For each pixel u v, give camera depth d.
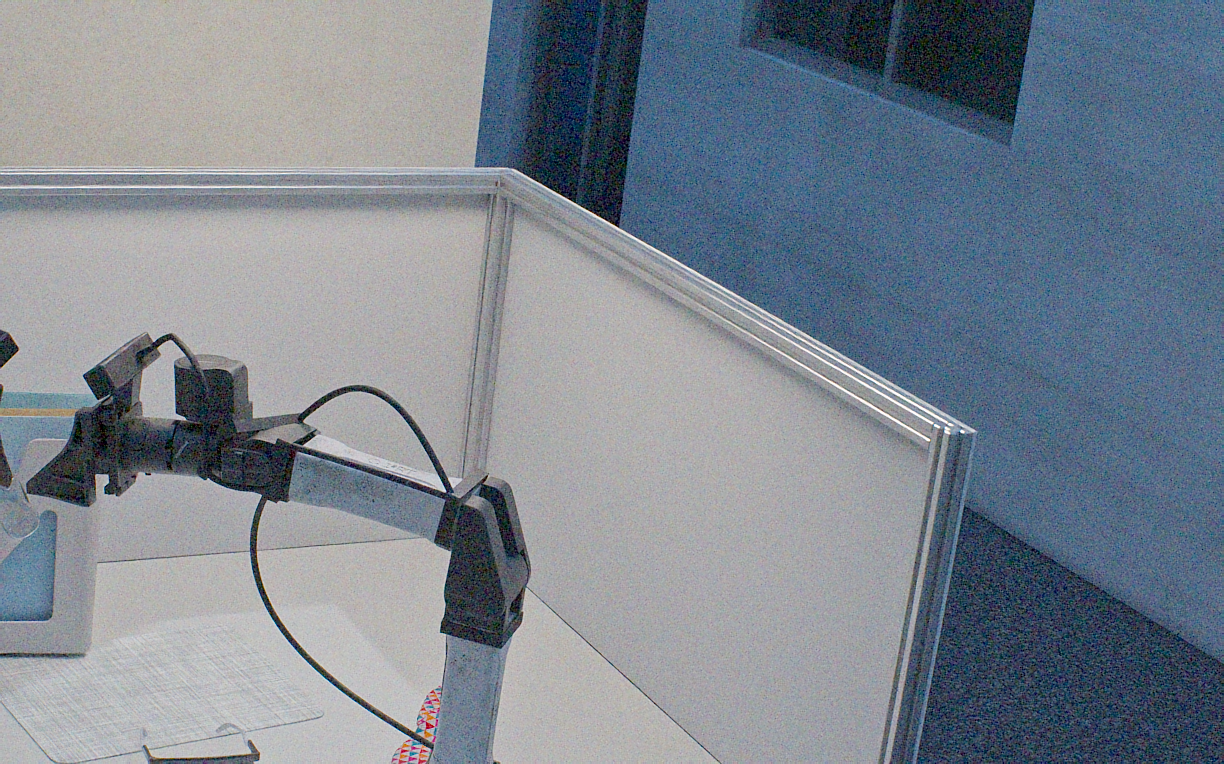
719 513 2.722
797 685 2.583
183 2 3.051
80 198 2.902
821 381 2.466
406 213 3.135
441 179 3.111
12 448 2.697
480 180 3.140
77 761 2.533
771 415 2.613
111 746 2.578
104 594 2.983
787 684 2.602
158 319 3.008
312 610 3.020
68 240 2.912
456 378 3.259
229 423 2.205
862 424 2.452
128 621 2.912
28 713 2.628
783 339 2.530
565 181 9.284
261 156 3.180
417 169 3.114
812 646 2.553
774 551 2.617
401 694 2.811
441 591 3.137
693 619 2.785
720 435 2.714
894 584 2.409
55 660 2.771
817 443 2.531
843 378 2.429
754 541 2.655
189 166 3.132
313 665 2.343
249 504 3.164
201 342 3.049
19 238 2.880
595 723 2.801
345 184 3.051
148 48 3.048
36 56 2.975
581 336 3.019
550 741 2.739
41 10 2.958
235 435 2.219
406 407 3.235
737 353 2.673
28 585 2.752
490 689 2.214
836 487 2.500
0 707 2.637
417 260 3.167
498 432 3.254
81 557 2.743
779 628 2.613
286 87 3.164
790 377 2.575
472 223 3.190
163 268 2.988
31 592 2.756
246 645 2.884
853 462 2.470
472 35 3.280
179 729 2.640
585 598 3.035
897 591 2.405
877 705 2.444
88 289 2.947
